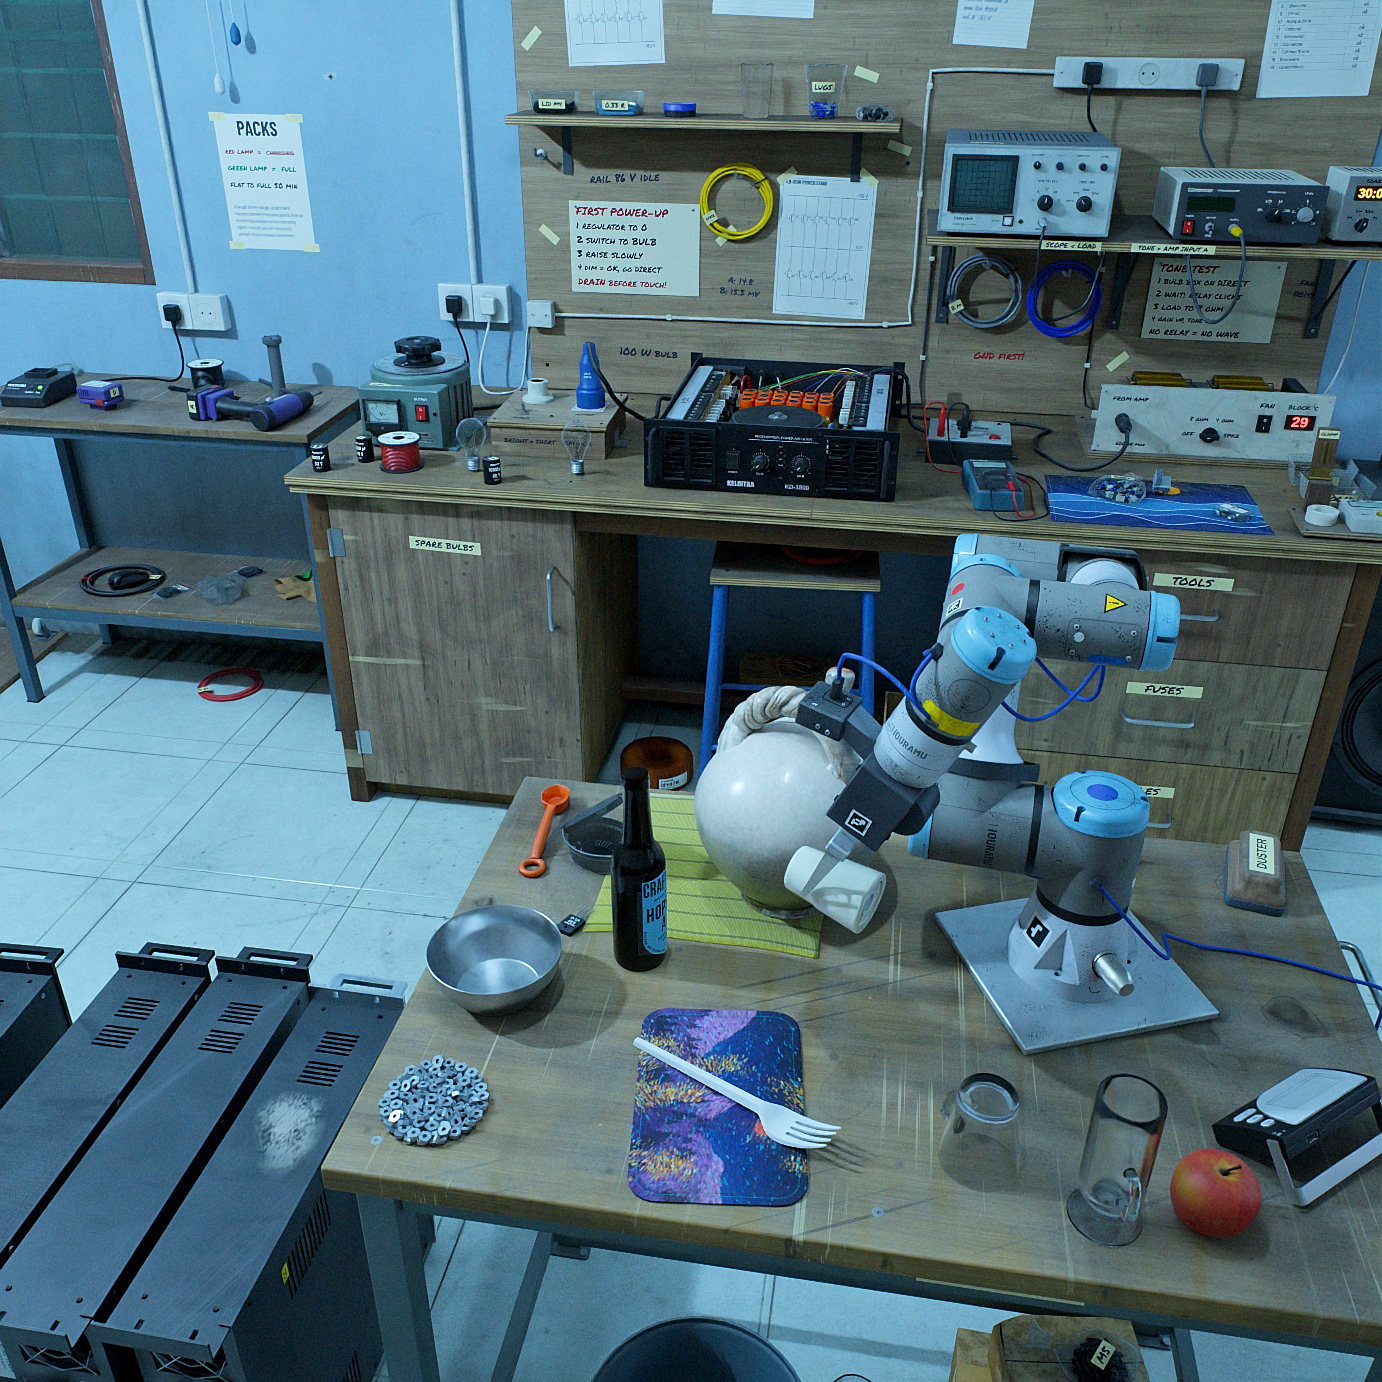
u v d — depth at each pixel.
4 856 2.856
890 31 2.707
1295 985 1.278
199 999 1.763
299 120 3.019
